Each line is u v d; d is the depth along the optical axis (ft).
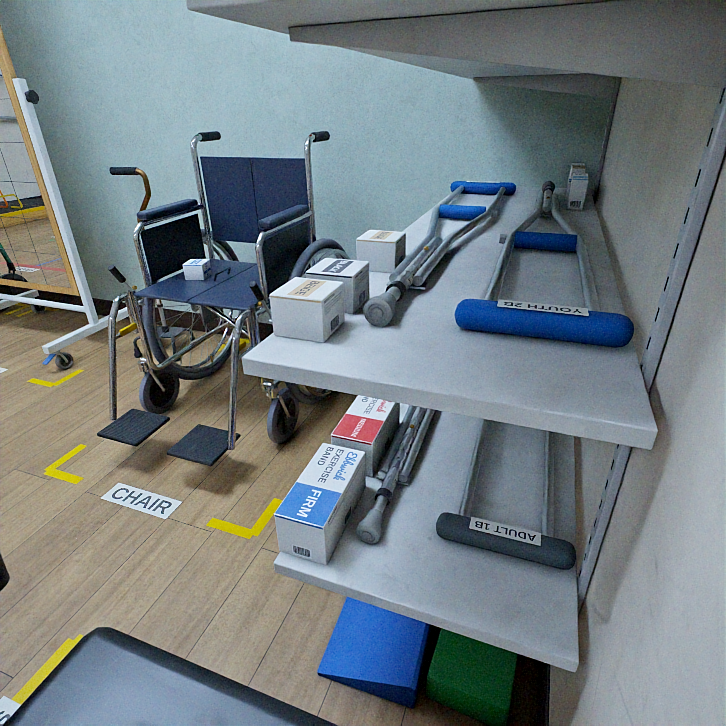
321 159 5.993
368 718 2.909
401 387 1.563
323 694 3.032
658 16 1.223
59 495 4.649
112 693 1.464
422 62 2.928
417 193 5.763
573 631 1.961
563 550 2.180
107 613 3.547
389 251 2.554
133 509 4.469
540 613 2.033
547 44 1.328
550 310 1.792
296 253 5.176
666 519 1.289
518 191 4.968
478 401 1.484
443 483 2.742
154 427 4.872
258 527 4.248
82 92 6.782
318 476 2.438
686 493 1.178
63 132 7.213
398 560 2.282
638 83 3.141
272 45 5.588
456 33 1.392
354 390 1.637
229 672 3.160
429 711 2.937
